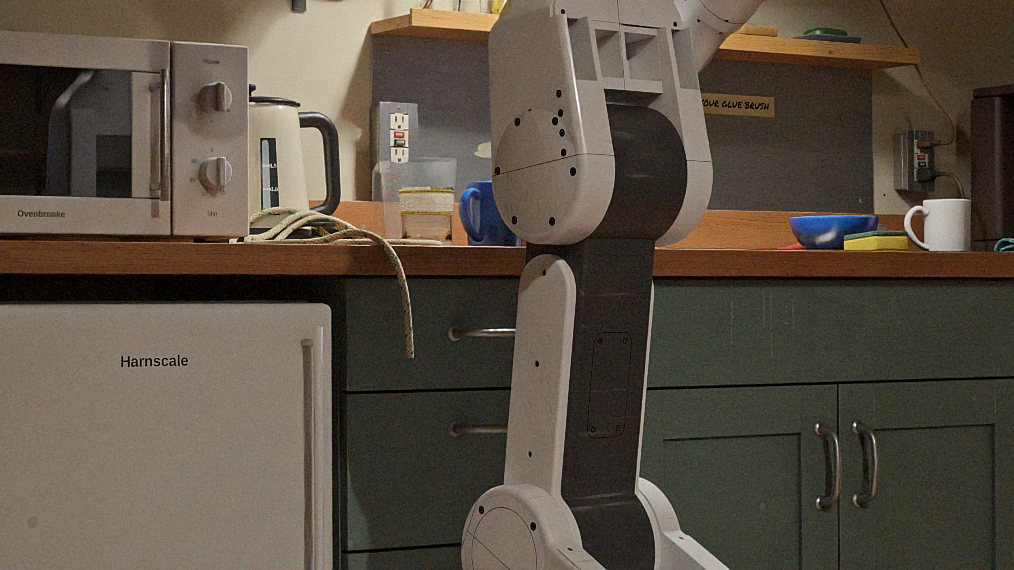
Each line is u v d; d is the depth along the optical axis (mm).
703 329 3181
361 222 3539
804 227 3670
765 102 4019
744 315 3222
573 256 2391
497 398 2987
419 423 2920
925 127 4241
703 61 2534
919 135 4166
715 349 3192
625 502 2451
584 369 2397
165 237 2911
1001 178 4115
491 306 2983
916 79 4230
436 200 3255
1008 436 3514
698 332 3175
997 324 3503
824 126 4096
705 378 3182
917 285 3410
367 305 2879
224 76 2924
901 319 3391
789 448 3276
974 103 4162
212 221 2912
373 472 2881
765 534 3250
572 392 2393
